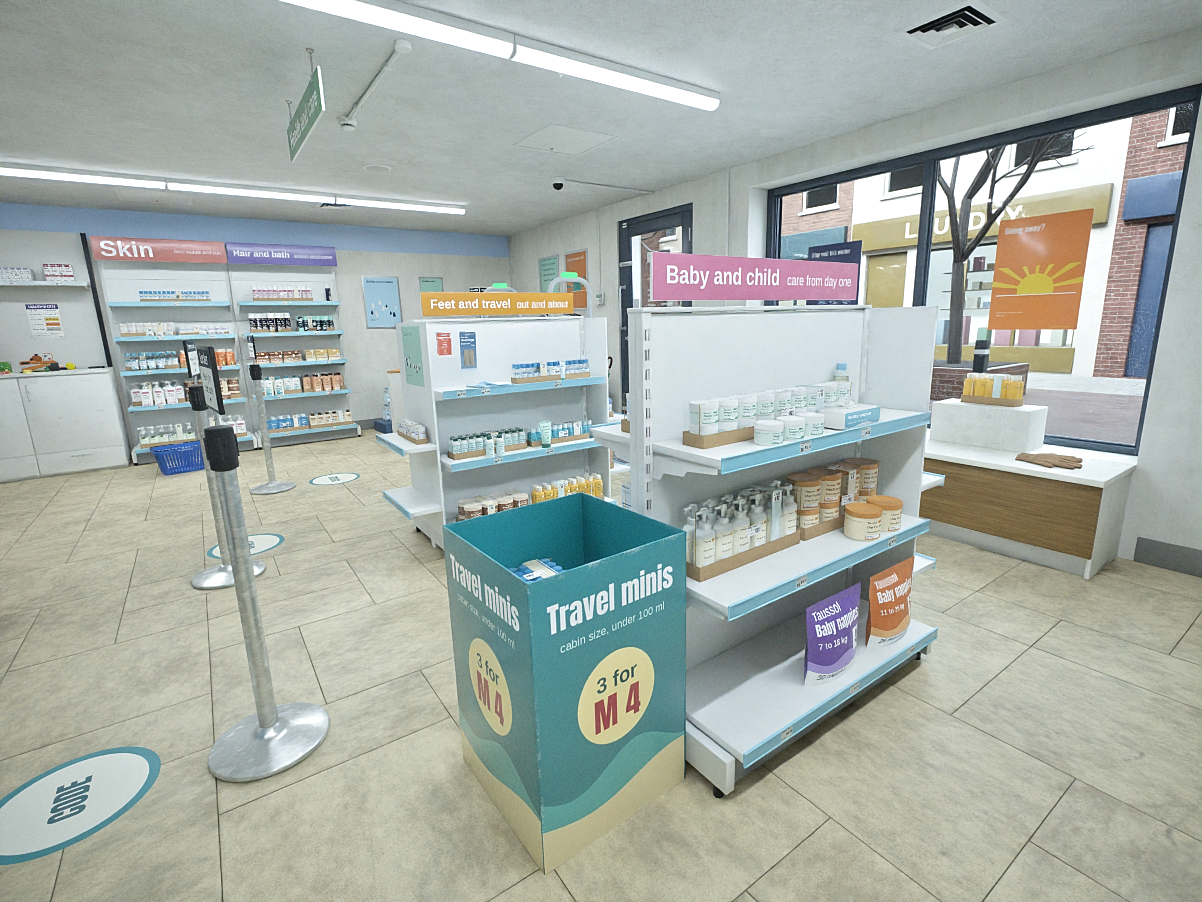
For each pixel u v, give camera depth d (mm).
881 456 2050
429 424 2882
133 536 3465
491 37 2211
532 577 1508
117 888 1269
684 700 1476
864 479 1934
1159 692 1817
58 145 3438
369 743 1689
